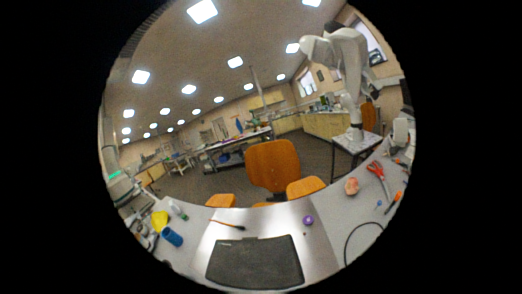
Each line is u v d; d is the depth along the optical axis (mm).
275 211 214
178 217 191
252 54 1629
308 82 2981
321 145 1949
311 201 196
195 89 2174
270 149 564
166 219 146
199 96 2746
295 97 4492
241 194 1332
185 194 1494
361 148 329
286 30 928
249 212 235
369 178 113
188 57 950
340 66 108
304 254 52
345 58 79
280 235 116
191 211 246
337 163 1112
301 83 3623
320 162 1390
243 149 4200
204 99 3211
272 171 565
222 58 1447
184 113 3484
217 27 627
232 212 245
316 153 1733
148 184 1249
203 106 3926
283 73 3175
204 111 4781
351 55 56
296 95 4257
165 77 996
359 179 145
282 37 1145
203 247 88
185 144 5842
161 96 1405
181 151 5866
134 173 1375
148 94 956
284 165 528
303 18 543
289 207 211
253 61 1943
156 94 1192
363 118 546
